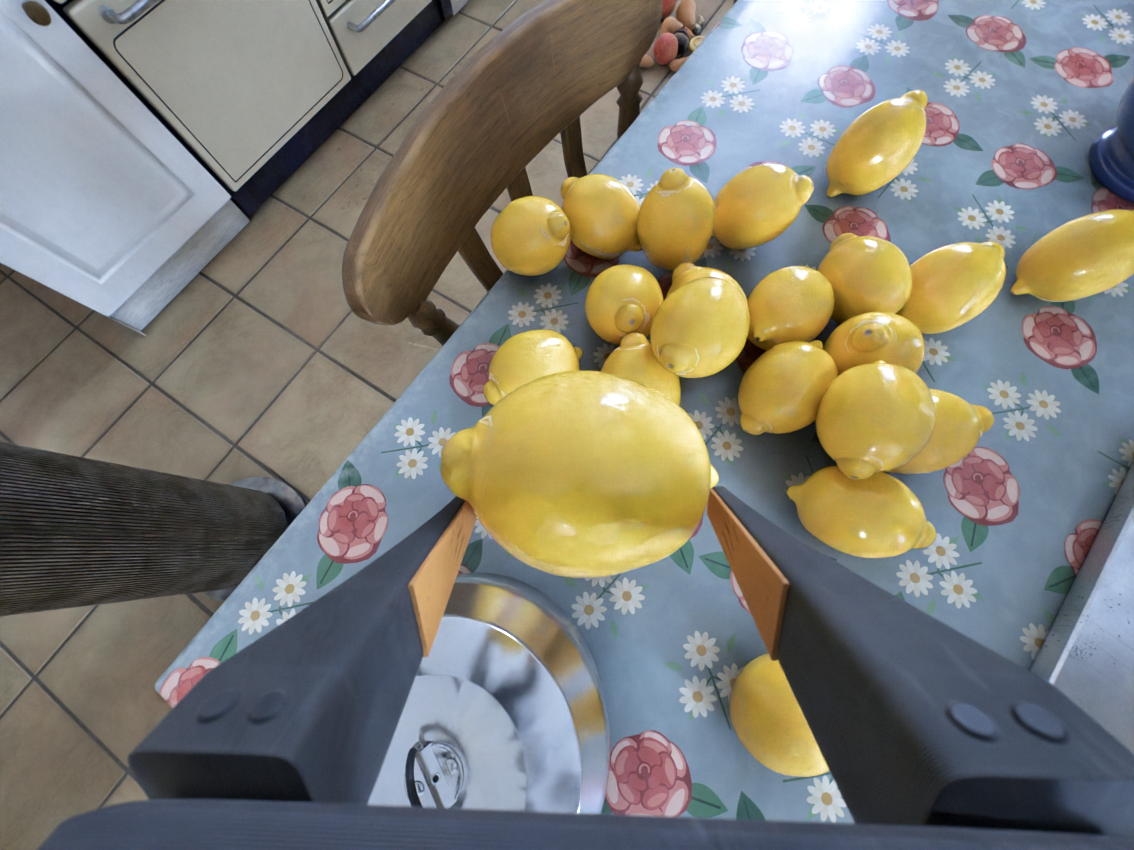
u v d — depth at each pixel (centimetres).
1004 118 41.7
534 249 32.9
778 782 27.3
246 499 94.4
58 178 92.0
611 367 29.7
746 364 35.4
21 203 89.4
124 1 86.7
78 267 102.9
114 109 93.7
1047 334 35.2
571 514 9.8
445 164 36.0
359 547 32.2
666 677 29.2
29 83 82.2
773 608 8.4
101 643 102.2
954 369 34.7
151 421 117.7
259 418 117.2
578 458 9.8
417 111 146.6
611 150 42.1
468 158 37.7
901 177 40.1
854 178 36.4
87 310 128.4
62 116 87.9
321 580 31.7
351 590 8.3
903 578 30.4
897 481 27.0
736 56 45.1
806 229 38.8
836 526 27.2
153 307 125.1
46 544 55.6
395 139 143.4
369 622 7.3
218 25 100.8
